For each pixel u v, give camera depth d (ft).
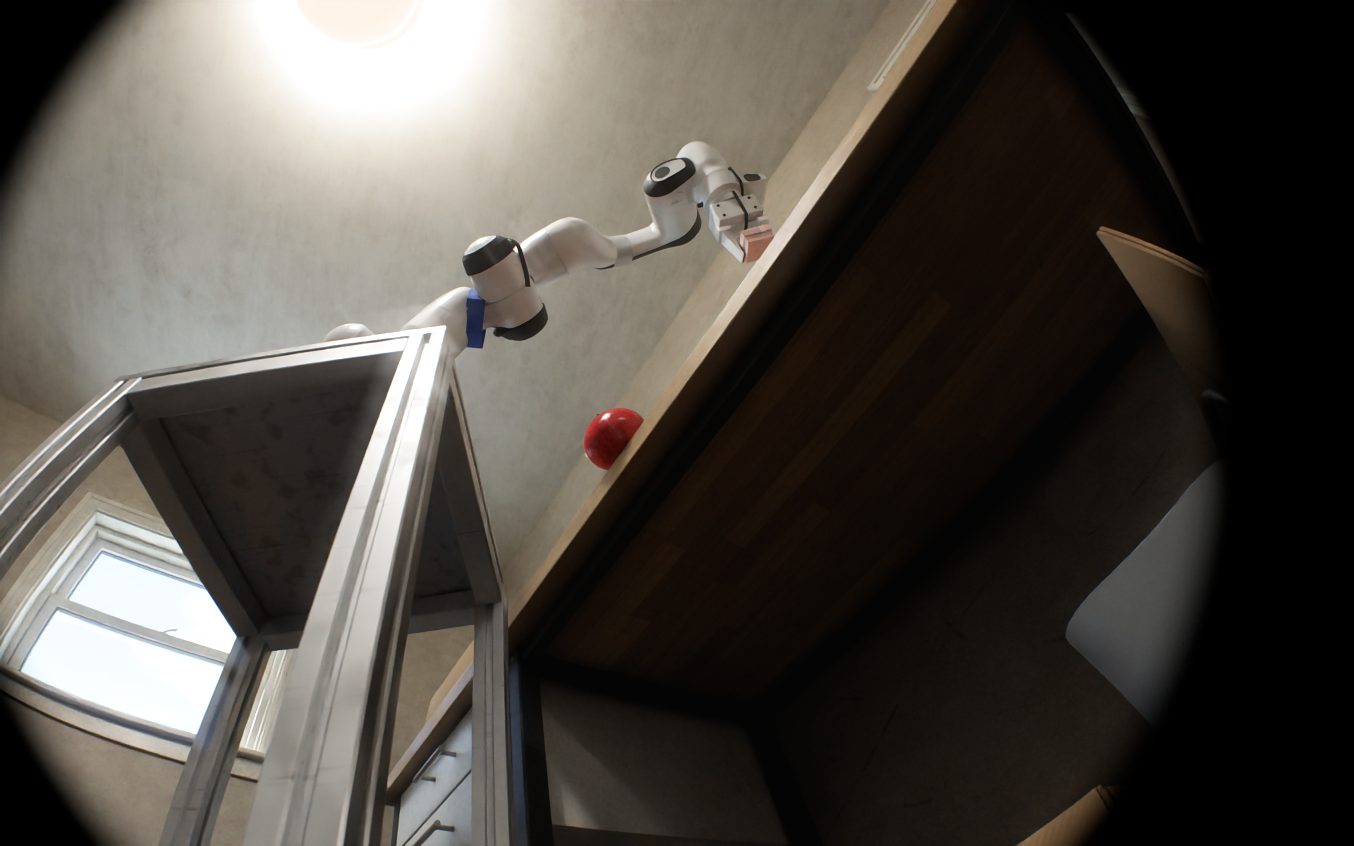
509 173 6.436
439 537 2.467
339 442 2.156
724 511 2.681
